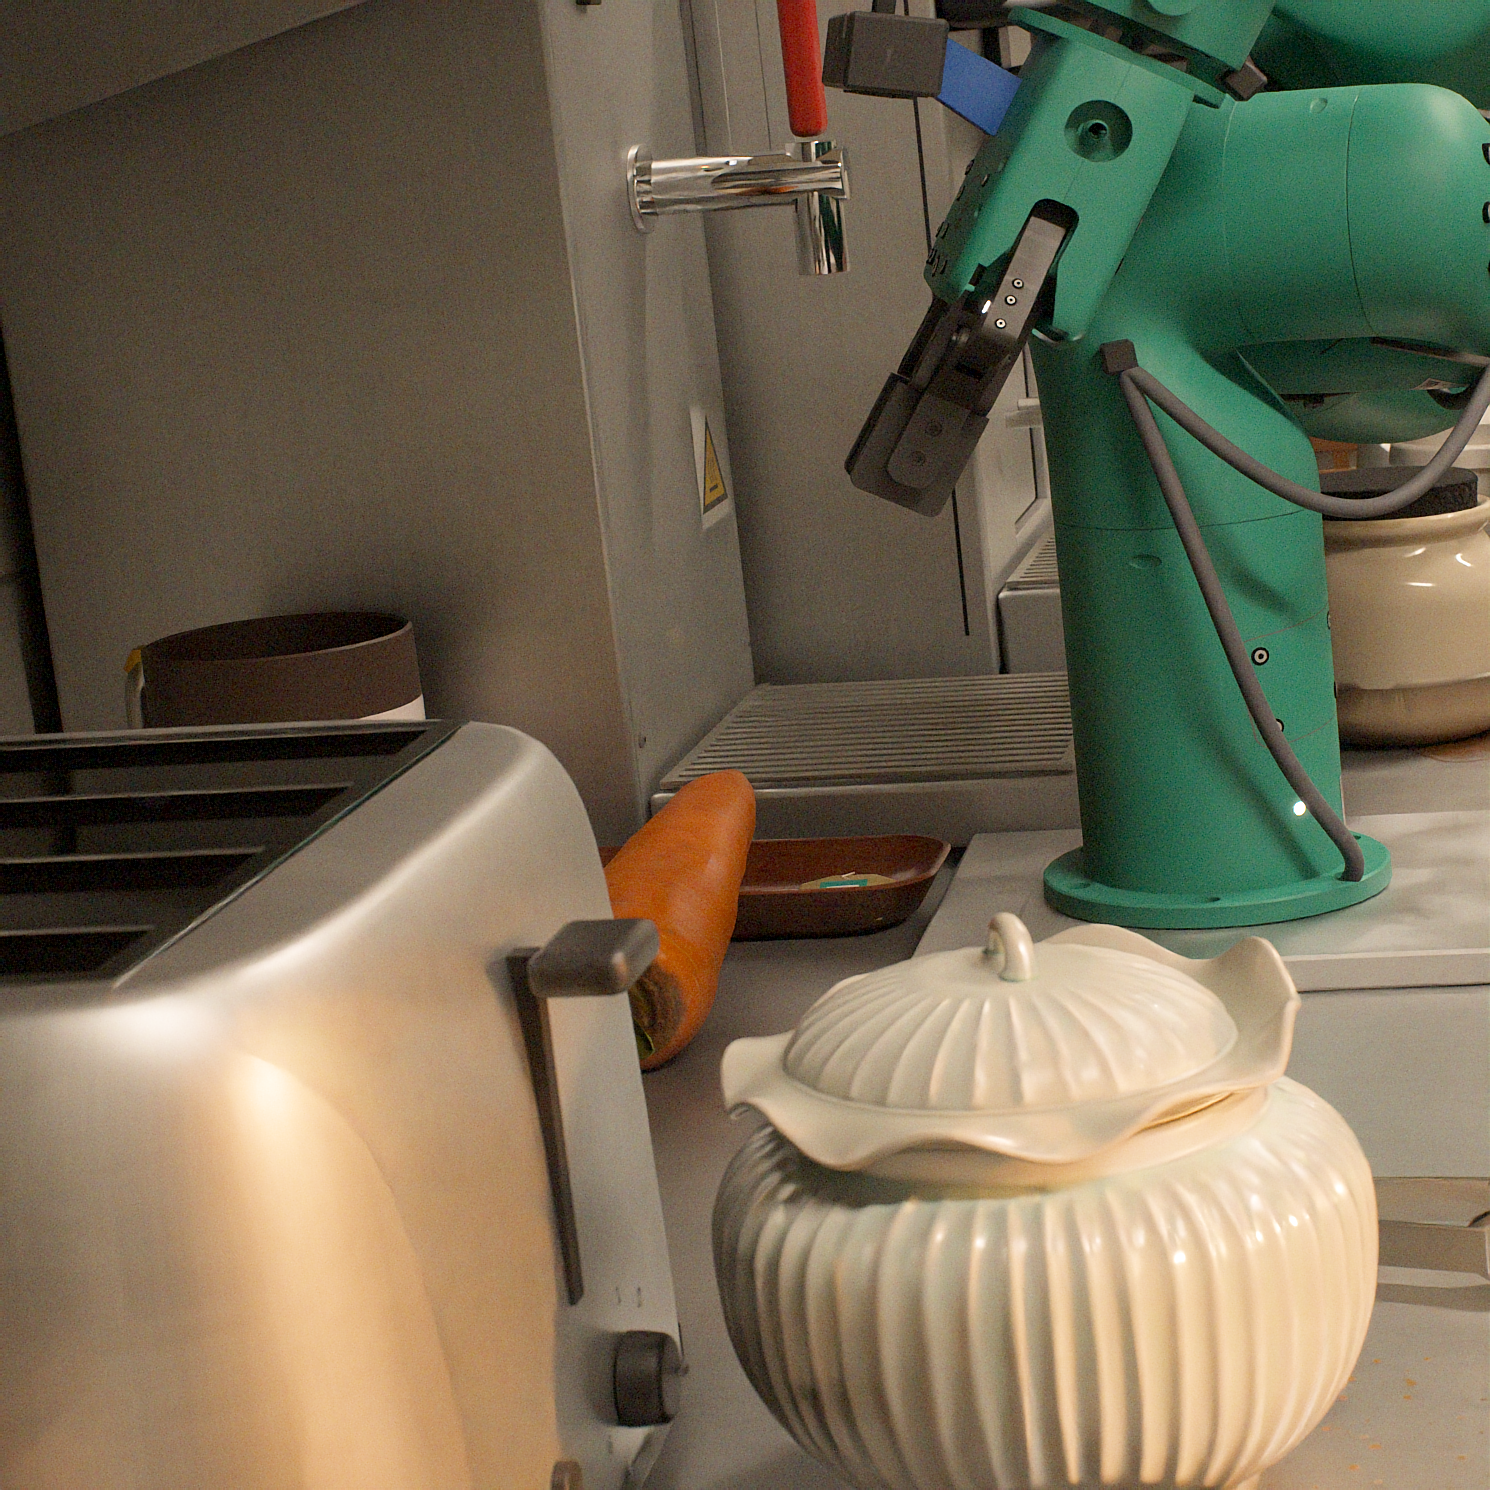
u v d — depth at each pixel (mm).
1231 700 1229
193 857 742
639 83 1505
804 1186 762
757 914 1306
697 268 1592
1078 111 1100
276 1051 646
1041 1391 729
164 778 822
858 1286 738
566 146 1380
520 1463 721
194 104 1392
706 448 1585
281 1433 643
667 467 1512
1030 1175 741
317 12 1249
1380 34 1307
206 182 1398
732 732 1532
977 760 1430
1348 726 1546
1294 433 1237
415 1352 674
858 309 1641
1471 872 1279
